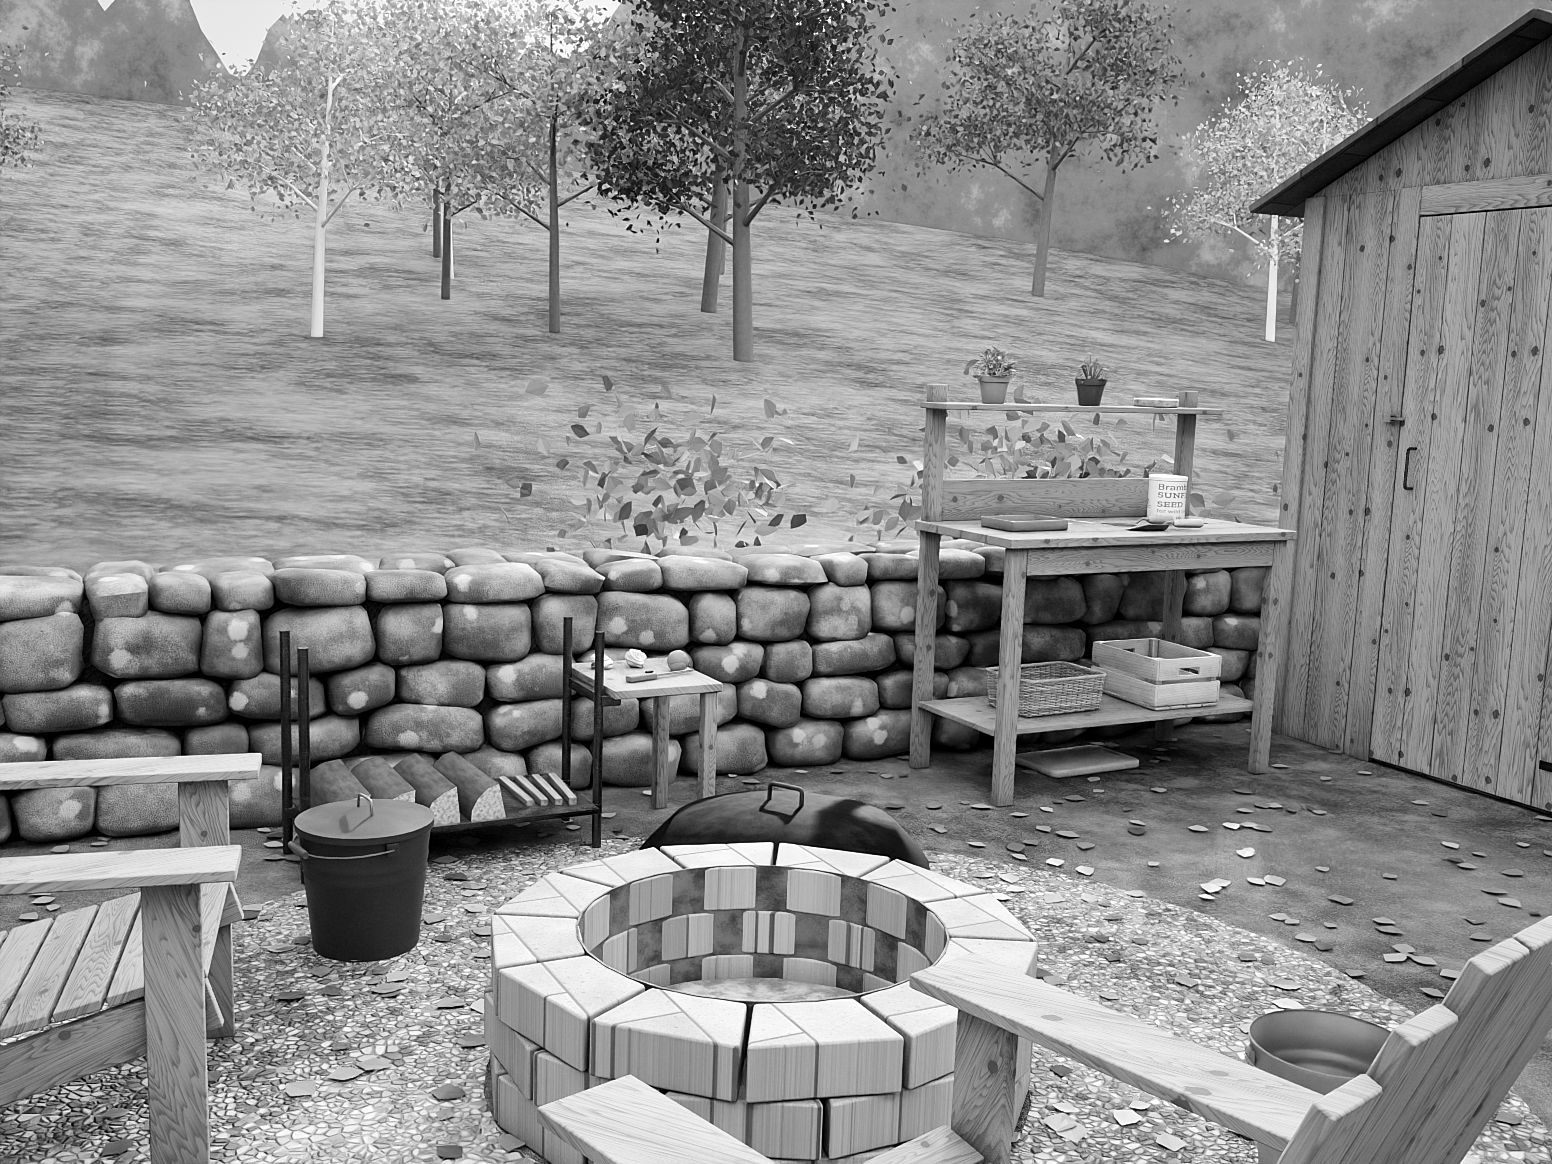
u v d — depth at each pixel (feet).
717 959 10.894
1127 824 15.530
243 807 14.331
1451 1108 4.446
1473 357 16.855
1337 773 17.825
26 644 13.372
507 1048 8.958
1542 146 16.086
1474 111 16.794
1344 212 18.438
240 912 9.870
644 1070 8.178
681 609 16.265
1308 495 19.117
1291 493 19.286
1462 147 16.947
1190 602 19.654
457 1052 9.962
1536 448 16.217
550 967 8.932
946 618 18.058
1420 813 16.283
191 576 14.275
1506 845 15.251
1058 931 12.475
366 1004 10.645
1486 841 15.362
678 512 25.622
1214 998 11.237
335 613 14.616
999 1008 6.488
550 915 9.787
